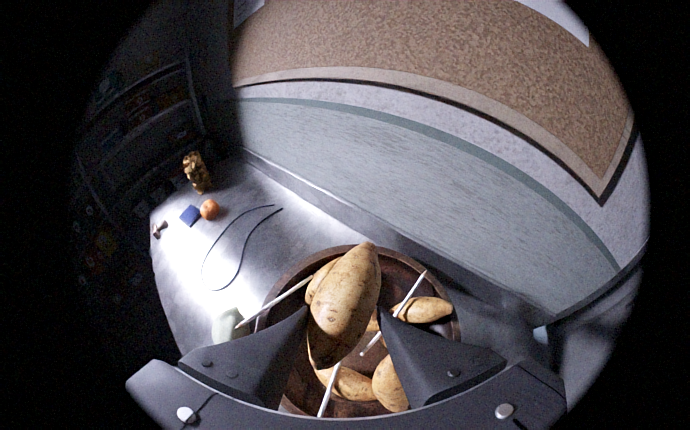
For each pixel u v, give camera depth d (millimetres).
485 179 191
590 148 54
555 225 139
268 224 426
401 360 55
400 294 310
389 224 354
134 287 515
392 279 328
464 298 312
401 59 145
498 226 212
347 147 306
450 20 84
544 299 193
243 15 167
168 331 562
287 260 359
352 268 120
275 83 300
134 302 512
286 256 366
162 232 341
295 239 402
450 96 145
